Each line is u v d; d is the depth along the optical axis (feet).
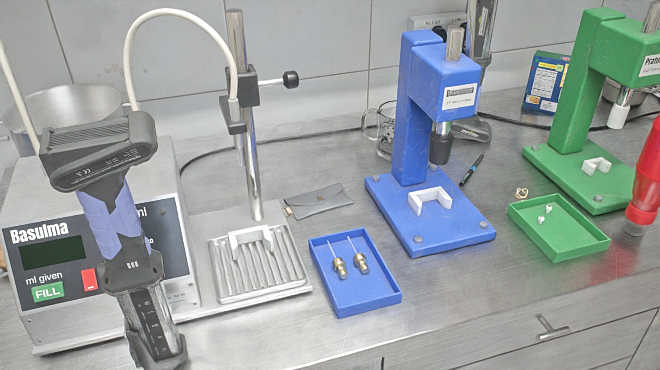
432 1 3.639
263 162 3.398
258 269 2.474
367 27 3.600
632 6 4.203
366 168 3.331
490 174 3.265
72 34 3.053
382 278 2.528
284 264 2.546
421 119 2.803
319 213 2.961
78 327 2.182
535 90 3.866
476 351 2.760
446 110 2.395
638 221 2.704
